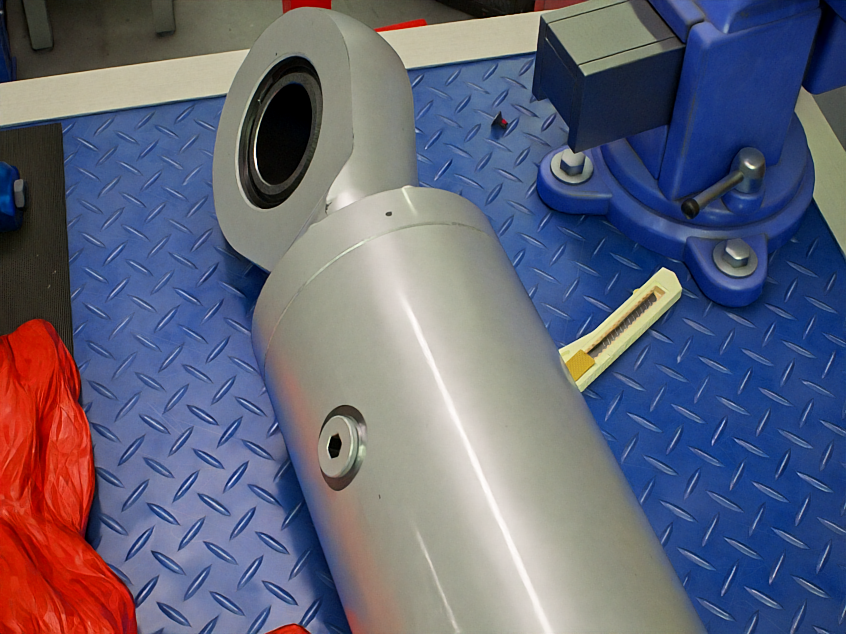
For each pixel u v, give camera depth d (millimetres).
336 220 671
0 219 839
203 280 850
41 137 925
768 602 714
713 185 821
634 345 827
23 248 858
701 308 848
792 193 873
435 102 967
